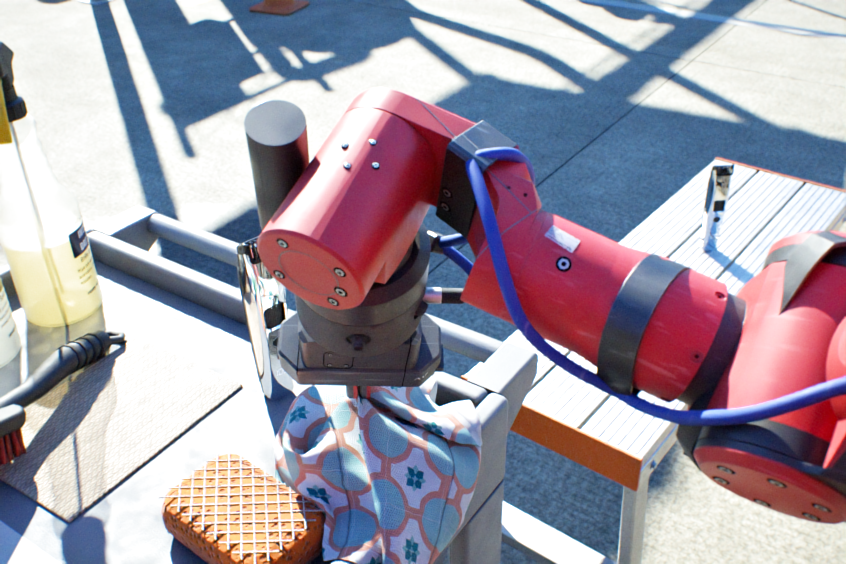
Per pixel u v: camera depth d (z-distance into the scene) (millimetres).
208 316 984
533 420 1314
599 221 2818
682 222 1781
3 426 755
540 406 1314
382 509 676
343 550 666
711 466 427
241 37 4528
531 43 4363
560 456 1927
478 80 3931
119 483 770
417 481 707
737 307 455
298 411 731
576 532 1747
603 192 2989
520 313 454
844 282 417
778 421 400
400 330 565
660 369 450
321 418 728
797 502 415
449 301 575
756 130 3408
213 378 887
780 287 435
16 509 747
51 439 815
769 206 1832
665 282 446
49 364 843
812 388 385
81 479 771
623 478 1249
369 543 669
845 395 382
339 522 694
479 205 456
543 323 465
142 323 975
